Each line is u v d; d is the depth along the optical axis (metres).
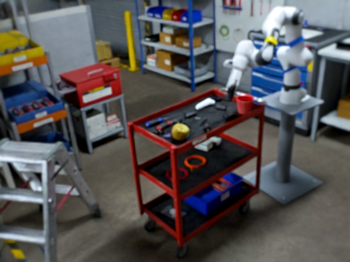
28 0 7.920
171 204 2.562
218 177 2.229
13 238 2.195
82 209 2.842
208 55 5.064
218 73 5.037
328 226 2.495
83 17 3.710
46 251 2.142
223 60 4.876
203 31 4.972
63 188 2.613
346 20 3.435
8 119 2.915
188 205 2.540
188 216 2.439
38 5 8.093
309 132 3.601
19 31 3.299
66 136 3.313
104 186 3.094
